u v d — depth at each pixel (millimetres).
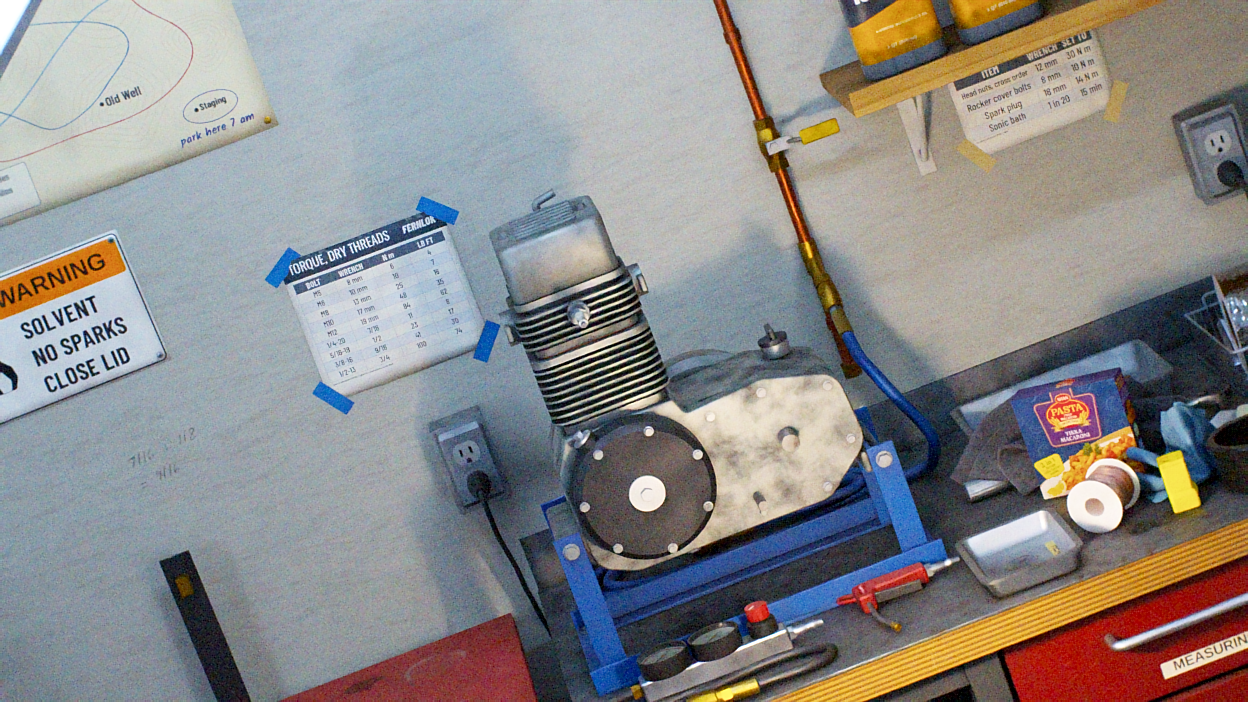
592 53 4443
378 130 4435
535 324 4070
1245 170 4506
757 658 4051
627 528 4089
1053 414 4183
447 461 4476
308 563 4551
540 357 4095
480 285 4494
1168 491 4025
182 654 4560
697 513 4094
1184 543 3953
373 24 4404
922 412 4585
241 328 4473
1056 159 4540
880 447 4139
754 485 4142
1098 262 4577
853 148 4507
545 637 4609
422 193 4459
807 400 4126
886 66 4307
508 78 4438
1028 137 4527
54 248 4424
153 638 4551
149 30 4373
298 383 4497
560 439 4145
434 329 4497
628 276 4090
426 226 4468
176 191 4424
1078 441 4185
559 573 4580
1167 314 4591
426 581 4574
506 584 4587
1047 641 4004
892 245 4542
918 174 4524
